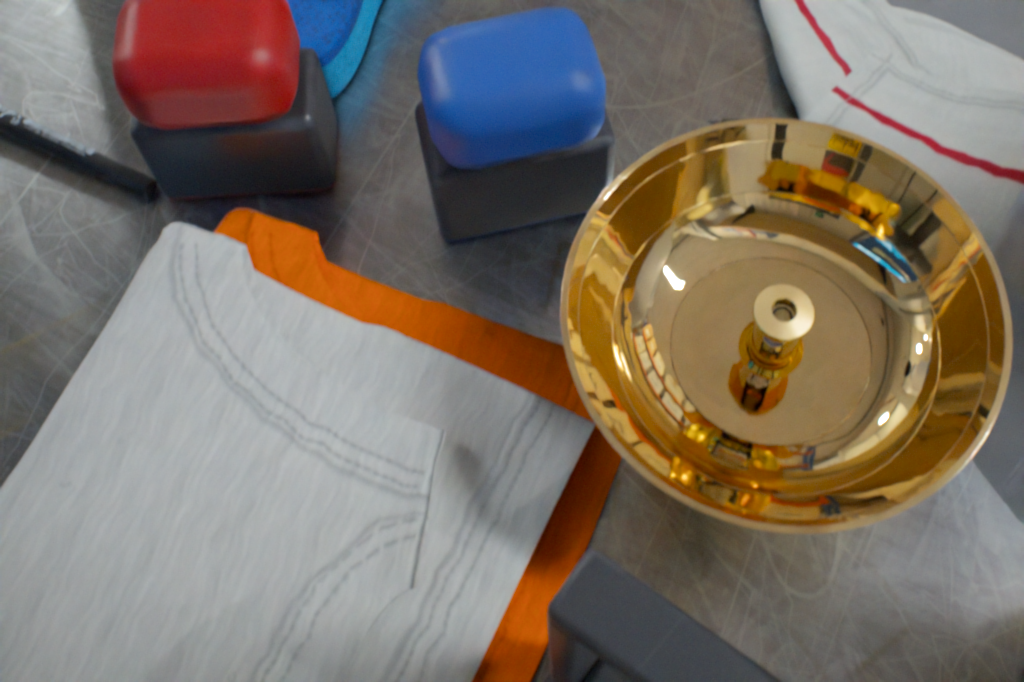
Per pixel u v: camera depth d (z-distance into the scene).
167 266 0.374
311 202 0.411
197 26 0.348
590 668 0.323
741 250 0.356
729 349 0.342
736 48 0.442
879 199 0.345
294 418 0.356
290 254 0.387
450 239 0.398
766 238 0.357
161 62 0.343
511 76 0.339
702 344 0.343
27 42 0.444
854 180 0.347
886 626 0.343
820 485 0.315
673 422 0.329
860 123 0.406
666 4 0.452
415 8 0.451
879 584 0.349
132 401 0.357
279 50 0.350
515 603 0.340
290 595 0.331
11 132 0.417
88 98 0.431
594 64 0.345
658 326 0.345
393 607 0.333
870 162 0.342
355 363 0.367
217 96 0.349
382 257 0.401
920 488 0.295
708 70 0.437
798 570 0.351
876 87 0.423
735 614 0.345
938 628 0.343
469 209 0.383
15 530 0.339
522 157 0.358
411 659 0.328
